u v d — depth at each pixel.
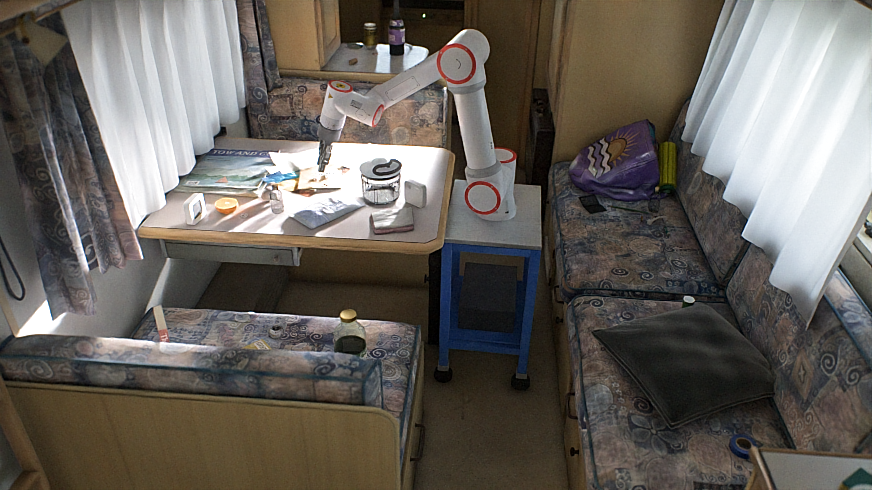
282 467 1.568
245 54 2.715
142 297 2.196
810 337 1.689
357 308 2.907
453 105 4.496
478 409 2.433
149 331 2.102
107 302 1.987
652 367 1.815
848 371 1.536
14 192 1.562
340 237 2.083
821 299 1.709
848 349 1.563
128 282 2.101
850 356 1.550
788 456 1.280
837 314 1.638
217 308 2.606
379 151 2.602
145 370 1.468
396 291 3.014
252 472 1.587
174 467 1.599
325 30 3.014
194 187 2.322
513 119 3.997
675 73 2.906
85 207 1.668
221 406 1.473
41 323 1.688
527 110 3.857
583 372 1.982
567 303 2.365
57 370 1.482
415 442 2.127
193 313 2.186
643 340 1.890
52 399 1.503
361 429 1.478
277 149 2.601
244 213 2.185
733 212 2.242
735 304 2.106
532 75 3.736
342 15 4.241
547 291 3.035
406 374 1.976
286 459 1.552
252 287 2.723
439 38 4.263
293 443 1.520
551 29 3.434
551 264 2.921
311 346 2.060
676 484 1.629
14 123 1.411
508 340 2.420
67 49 1.506
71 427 1.549
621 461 1.676
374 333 2.117
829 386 1.584
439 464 2.227
